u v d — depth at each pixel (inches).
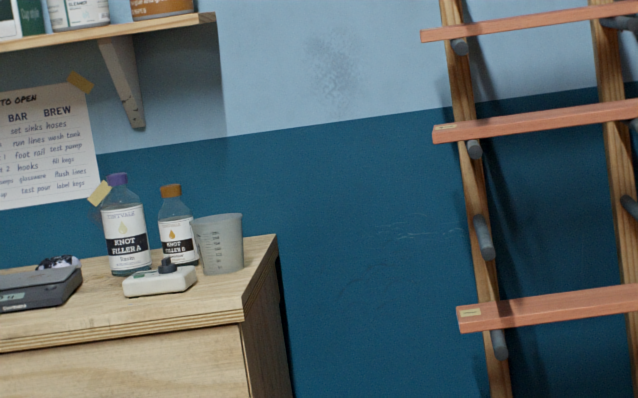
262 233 113.69
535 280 113.06
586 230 112.34
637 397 110.77
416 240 113.13
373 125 112.11
